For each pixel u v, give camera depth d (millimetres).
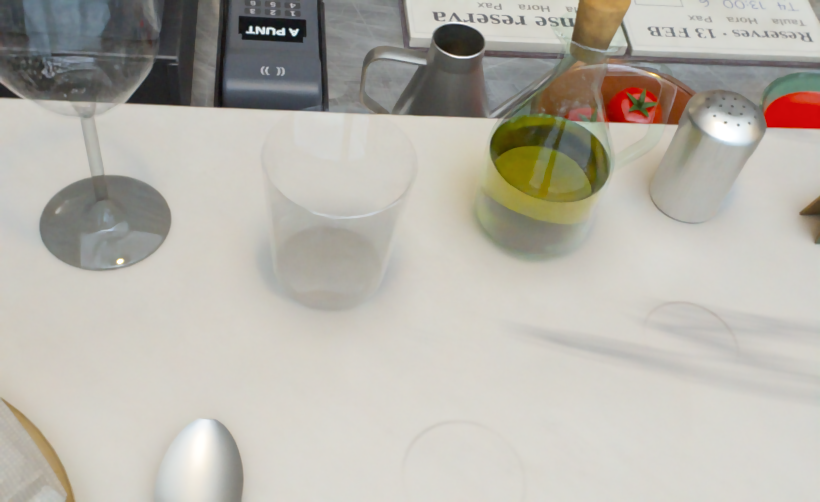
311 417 492
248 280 539
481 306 549
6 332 500
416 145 622
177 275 535
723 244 603
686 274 584
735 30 939
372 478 476
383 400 504
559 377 527
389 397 505
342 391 504
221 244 552
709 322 564
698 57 918
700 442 514
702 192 587
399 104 767
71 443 467
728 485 500
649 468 500
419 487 476
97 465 462
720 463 507
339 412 496
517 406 512
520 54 890
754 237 611
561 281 568
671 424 518
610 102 813
